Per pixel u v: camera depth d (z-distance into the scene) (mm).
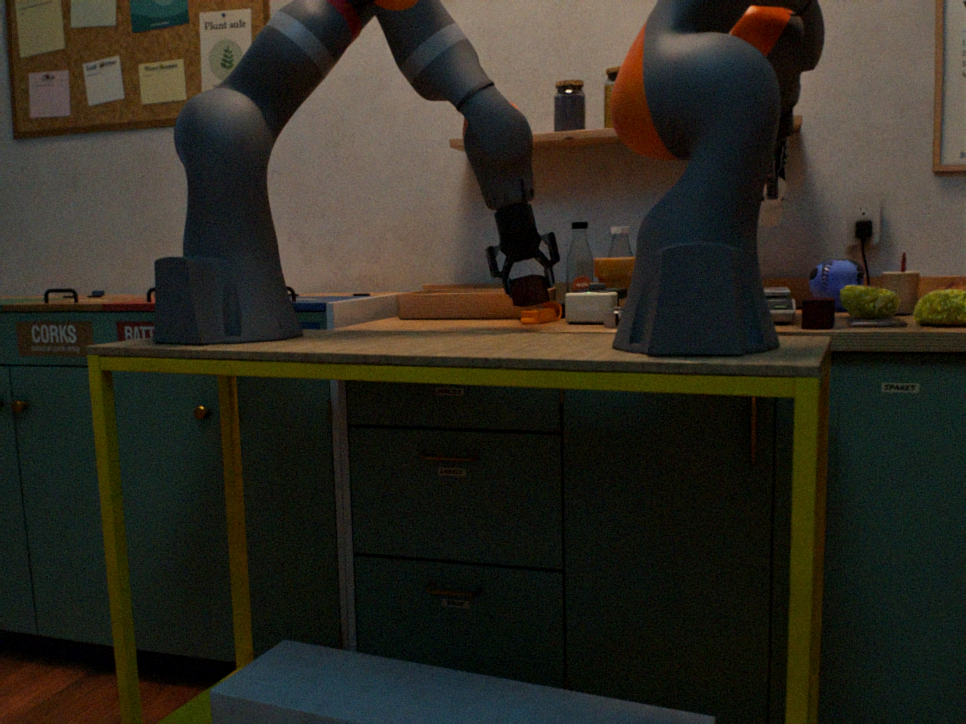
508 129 1623
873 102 2018
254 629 2142
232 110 1542
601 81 2185
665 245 1268
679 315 1219
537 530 1790
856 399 1581
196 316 1541
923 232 2027
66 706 2140
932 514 1571
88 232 2681
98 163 2636
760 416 1632
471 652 1873
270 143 1617
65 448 2228
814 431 1127
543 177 2259
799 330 1578
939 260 2026
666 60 1245
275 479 2066
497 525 1814
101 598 2264
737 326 1204
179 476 2141
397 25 1618
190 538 2158
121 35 2547
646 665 1765
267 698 1649
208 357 1490
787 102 1687
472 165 1703
